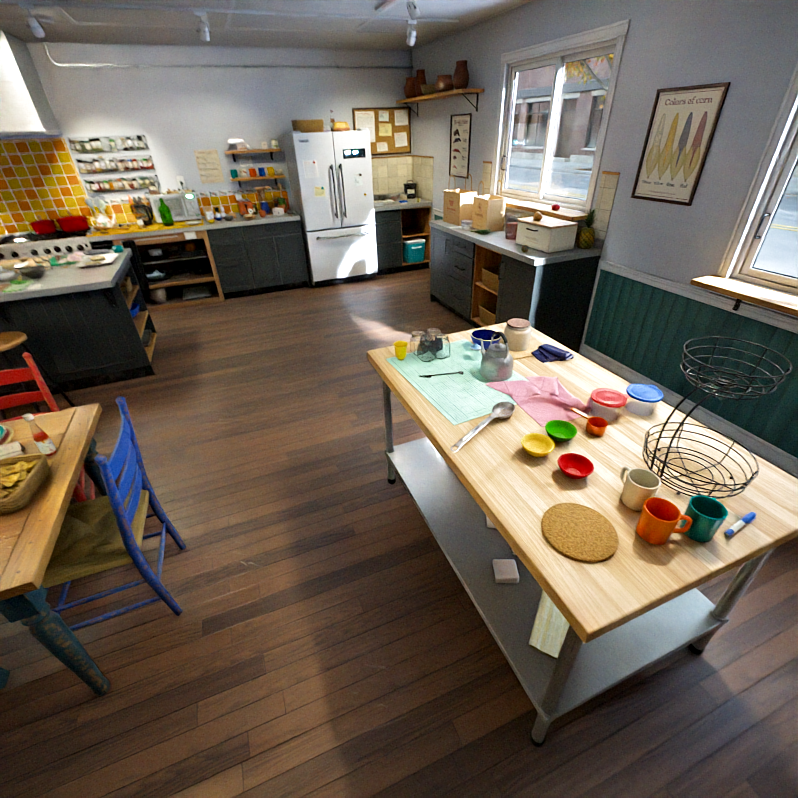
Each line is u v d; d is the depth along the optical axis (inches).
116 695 62.81
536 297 130.47
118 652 68.07
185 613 73.25
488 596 63.55
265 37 169.95
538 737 54.18
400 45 197.97
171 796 52.96
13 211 183.78
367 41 185.88
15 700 62.73
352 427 117.36
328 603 73.87
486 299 166.83
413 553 81.93
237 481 100.70
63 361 135.00
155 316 195.98
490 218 154.73
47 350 131.81
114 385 142.22
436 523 75.60
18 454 64.85
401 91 216.98
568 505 46.48
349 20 149.09
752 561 52.87
